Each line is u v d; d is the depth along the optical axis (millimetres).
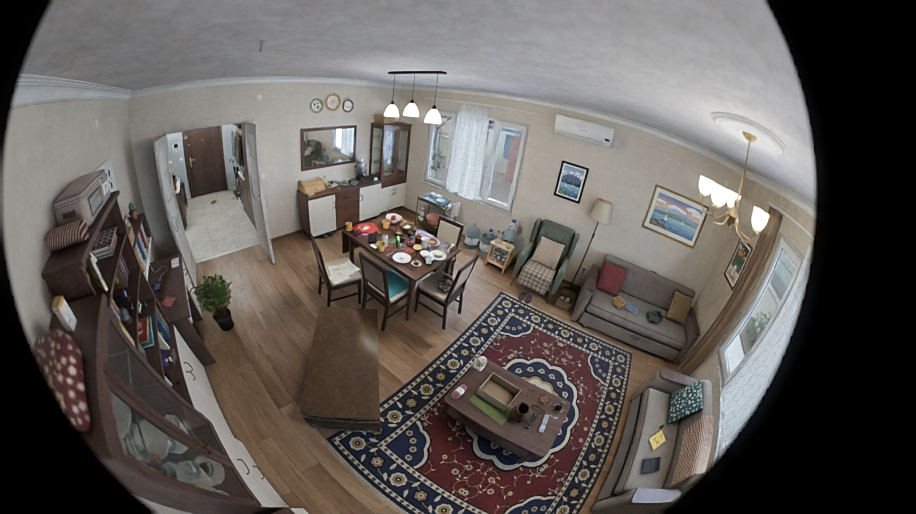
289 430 1351
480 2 557
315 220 4123
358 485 986
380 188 5042
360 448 1332
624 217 2782
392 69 2448
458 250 3077
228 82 2727
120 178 1439
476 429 1466
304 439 1308
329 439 1364
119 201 1351
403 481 1062
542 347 2427
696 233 1902
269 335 2309
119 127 1412
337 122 4359
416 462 1245
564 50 796
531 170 3721
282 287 3089
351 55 1665
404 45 1266
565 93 2039
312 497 785
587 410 1487
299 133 3887
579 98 2092
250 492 449
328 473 1046
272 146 3605
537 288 3179
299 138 3917
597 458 901
